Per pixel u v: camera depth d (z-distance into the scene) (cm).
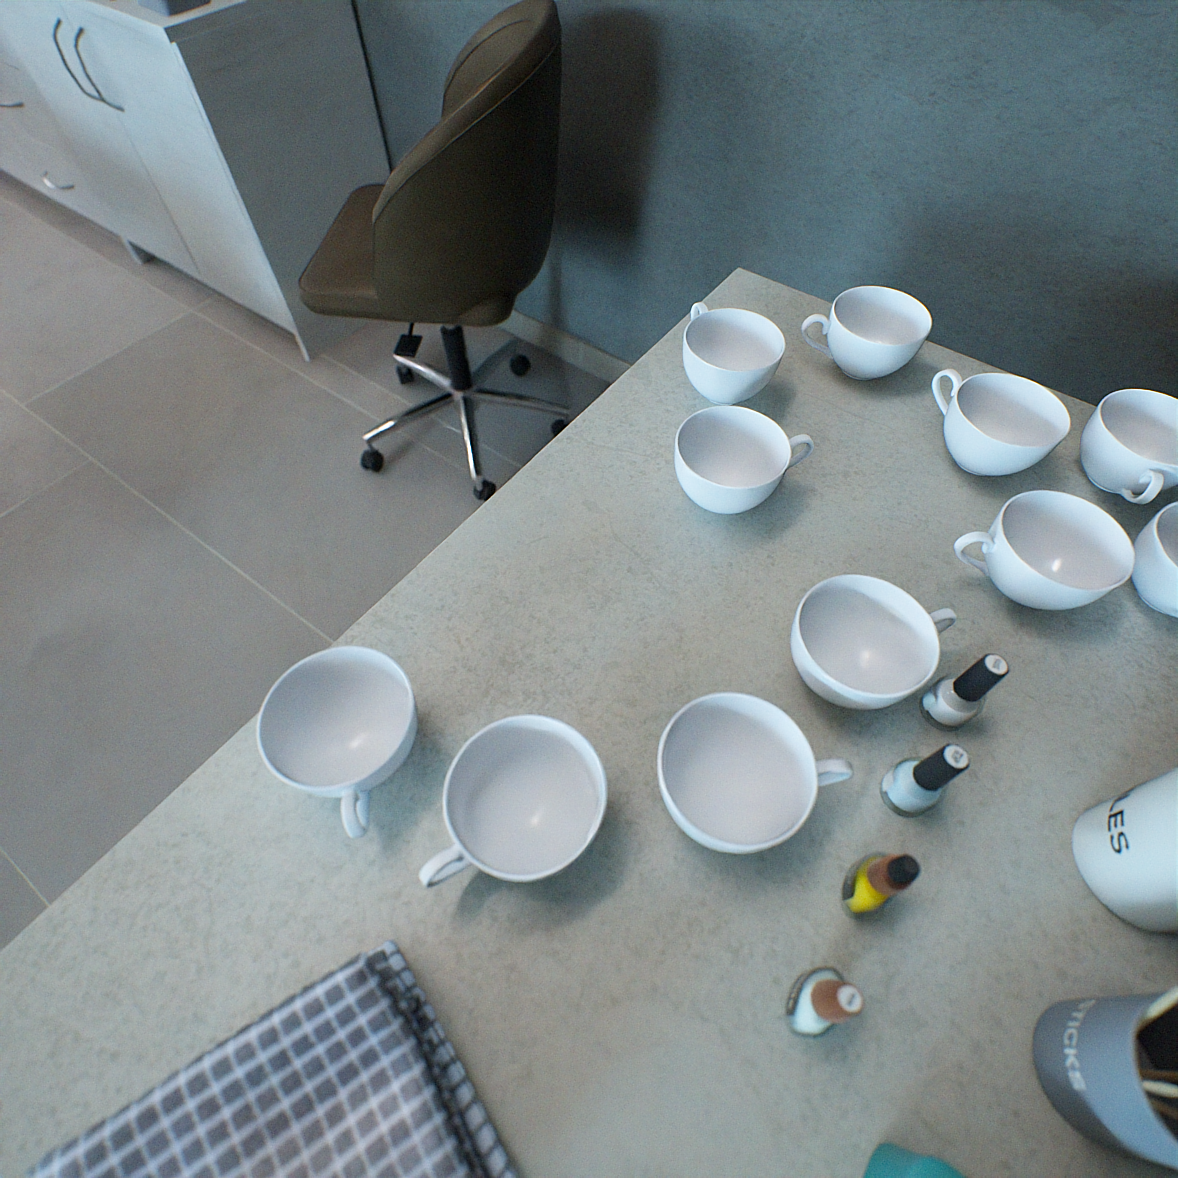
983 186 102.3
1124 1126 30.8
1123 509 58.9
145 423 171.7
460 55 123.2
